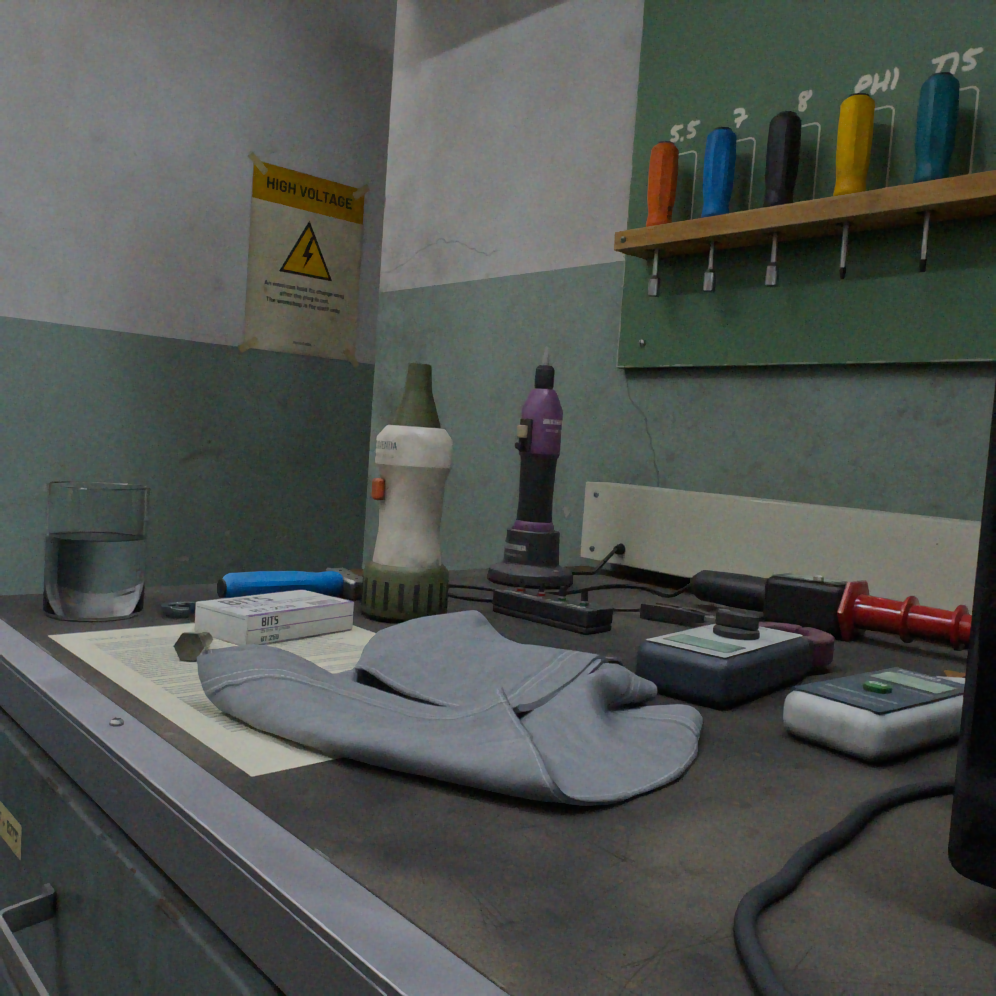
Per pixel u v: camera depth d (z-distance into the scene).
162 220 2.711
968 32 0.843
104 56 2.562
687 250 1.055
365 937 0.275
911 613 0.757
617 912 0.301
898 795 0.413
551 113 1.271
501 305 1.343
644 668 0.579
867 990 0.267
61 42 2.486
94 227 2.586
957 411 0.861
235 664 0.473
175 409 2.789
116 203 2.619
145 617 0.694
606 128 1.194
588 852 0.345
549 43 1.275
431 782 0.403
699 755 0.465
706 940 0.288
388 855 0.331
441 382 1.447
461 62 1.420
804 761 0.467
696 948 0.283
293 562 3.109
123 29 2.589
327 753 0.430
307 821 0.355
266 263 2.941
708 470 1.069
